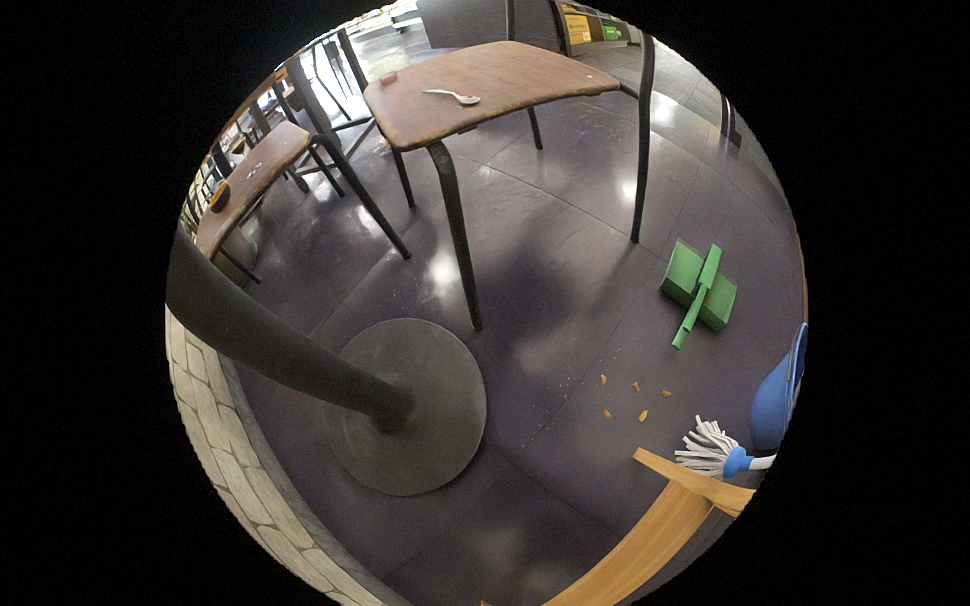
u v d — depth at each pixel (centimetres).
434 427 61.2
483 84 37.7
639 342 63.9
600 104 104.2
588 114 101.0
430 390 64.4
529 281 74.3
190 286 15.2
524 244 78.8
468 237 82.6
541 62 40.4
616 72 122.5
